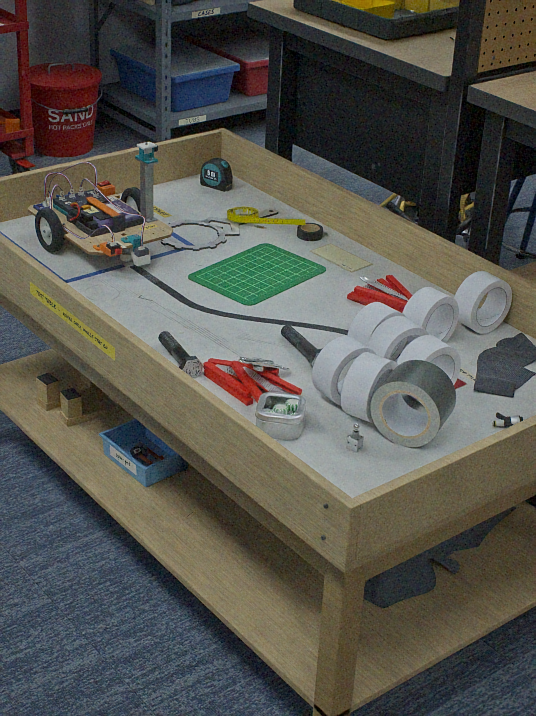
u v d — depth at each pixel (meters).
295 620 2.121
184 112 4.470
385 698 2.216
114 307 2.352
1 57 4.425
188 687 2.220
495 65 2.439
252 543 2.297
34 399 2.694
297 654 2.050
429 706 2.203
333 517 1.721
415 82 2.575
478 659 2.312
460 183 2.525
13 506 2.657
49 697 2.184
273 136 2.999
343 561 1.732
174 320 2.318
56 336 2.280
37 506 2.661
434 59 2.534
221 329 2.295
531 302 2.296
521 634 2.375
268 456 1.811
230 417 1.867
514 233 4.010
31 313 2.341
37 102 4.318
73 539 2.569
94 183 2.775
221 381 2.117
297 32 2.754
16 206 2.675
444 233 2.564
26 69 3.931
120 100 4.558
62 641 2.308
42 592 2.423
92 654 2.282
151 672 2.249
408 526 1.787
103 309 2.344
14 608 2.380
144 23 4.736
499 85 2.402
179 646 2.310
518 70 2.529
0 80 4.462
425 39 2.662
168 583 2.463
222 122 4.807
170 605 2.407
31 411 2.652
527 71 2.526
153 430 2.163
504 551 2.307
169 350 2.189
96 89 4.374
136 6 4.293
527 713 2.197
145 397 2.067
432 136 2.566
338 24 2.736
